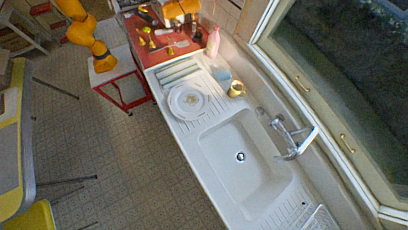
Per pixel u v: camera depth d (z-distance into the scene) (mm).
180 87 711
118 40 2017
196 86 725
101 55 773
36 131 1266
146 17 885
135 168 1301
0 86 680
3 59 684
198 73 772
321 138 494
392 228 333
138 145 1403
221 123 737
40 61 1672
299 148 361
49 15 1630
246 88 789
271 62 630
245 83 789
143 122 1516
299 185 589
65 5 444
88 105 1500
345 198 446
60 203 1035
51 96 1471
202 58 844
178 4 492
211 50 769
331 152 471
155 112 1585
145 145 1415
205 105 687
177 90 702
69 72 1656
